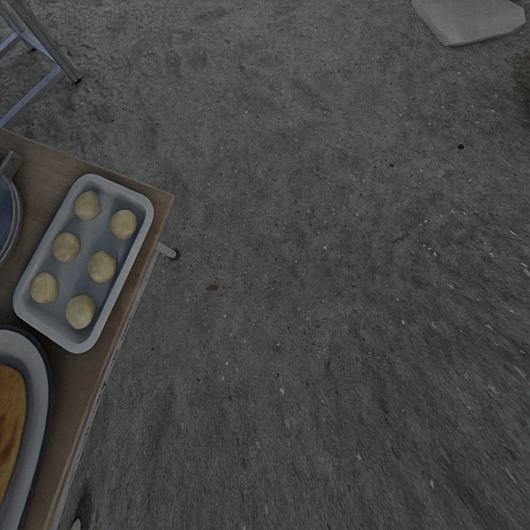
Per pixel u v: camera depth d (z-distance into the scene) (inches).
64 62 58.07
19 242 21.51
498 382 36.48
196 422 36.44
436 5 59.48
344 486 34.34
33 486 15.65
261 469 34.89
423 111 50.90
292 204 46.95
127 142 55.37
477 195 43.74
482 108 49.64
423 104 51.47
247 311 41.04
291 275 42.45
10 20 61.20
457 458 34.87
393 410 35.60
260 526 34.14
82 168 23.61
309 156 50.04
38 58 67.65
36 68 66.37
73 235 20.38
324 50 59.17
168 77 60.89
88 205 20.76
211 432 36.02
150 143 54.69
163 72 61.62
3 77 66.40
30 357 17.58
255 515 34.29
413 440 35.05
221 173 50.56
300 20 63.32
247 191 48.71
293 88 56.20
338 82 55.61
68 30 70.51
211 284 43.26
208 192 49.40
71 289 19.52
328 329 38.68
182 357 39.31
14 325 18.97
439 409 35.68
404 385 36.17
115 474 36.27
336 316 39.23
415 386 36.15
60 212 21.34
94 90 61.70
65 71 59.06
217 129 54.29
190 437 36.12
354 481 34.40
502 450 35.18
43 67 66.25
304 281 41.85
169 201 21.60
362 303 39.50
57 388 17.28
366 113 52.18
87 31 69.61
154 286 44.04
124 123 57.28
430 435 35.17
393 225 43.49
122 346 40.72
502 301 38.78
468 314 38.27
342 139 50.65
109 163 53.93
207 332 40.40
